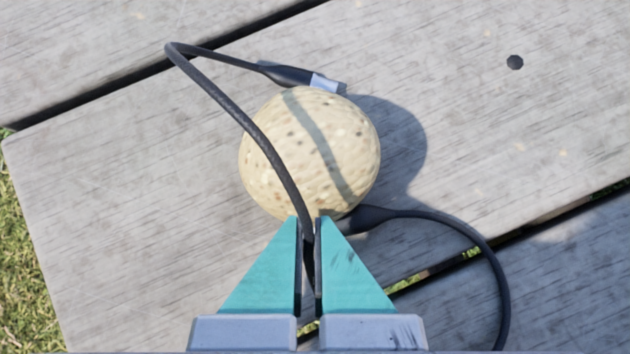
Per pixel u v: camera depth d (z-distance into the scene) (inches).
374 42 9.18
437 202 8.55
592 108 8.81
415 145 8.76
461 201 8.54
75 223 8.65
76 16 9.47
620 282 8.20
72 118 9.05
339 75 9.07
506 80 8.96
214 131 8.92
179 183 8.74
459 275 8.34
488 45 9.10
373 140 6.88
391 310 5.04
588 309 8.13
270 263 5.56
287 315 4.86
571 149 8.67
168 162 8.83
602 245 8.33
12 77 9.25
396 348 4.60
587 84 8.90
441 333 8.12
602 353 7.99
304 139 6.60
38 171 8.86
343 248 5.77
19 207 37.98
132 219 8.64
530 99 8.87
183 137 8.91
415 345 4.62
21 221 38.26
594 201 9.55
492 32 9.15
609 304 8.14
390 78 9.03
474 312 8.17
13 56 9.34
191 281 8.40
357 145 6.70
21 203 8.78
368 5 9.33
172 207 8.66
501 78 8.97
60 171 8.85
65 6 9.52
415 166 8.69
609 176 8.57
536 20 9.17
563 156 8.65
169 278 8.42
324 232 6.00
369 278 5.39
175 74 9.16
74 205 8.72
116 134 8.96
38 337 36.44
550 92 8.89
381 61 9.10
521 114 8.82
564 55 9.02
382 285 8.33
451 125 8.82
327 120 6.72
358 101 8.96
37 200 8.76
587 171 8.58
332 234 5.97
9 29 9.45
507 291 8.07
